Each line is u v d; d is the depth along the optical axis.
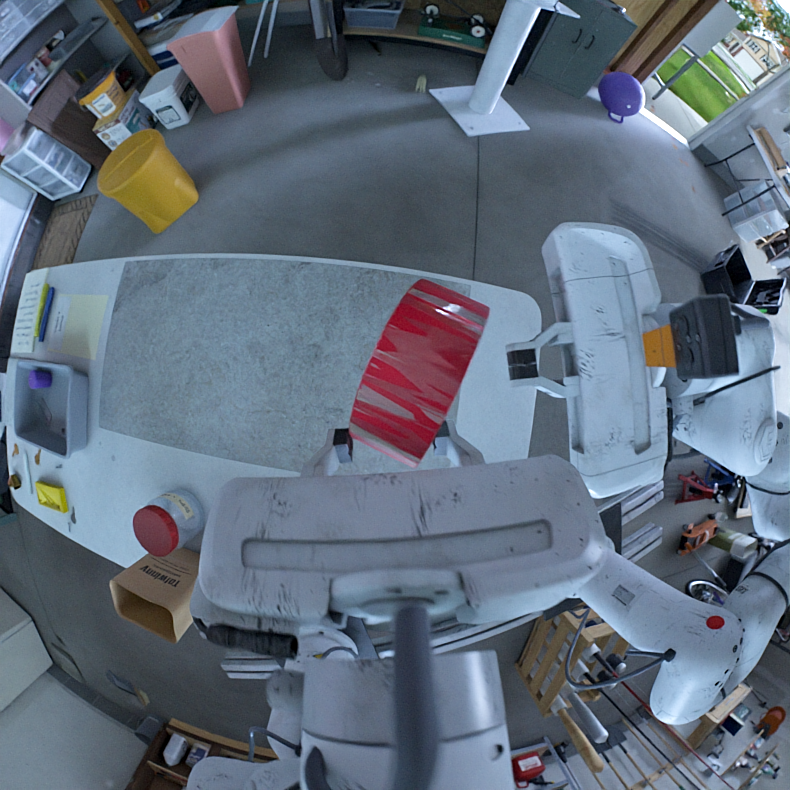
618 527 0.414
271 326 0.417
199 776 0.099
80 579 1.021
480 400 0.441
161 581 0.301
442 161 1.194
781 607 0.100
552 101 1.259
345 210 1.159
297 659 0.312
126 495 0.394
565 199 1.245
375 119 1.169
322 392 0.423
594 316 0.172
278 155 1.133
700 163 1.406
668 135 1.370
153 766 0.554
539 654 1.084
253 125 1.119
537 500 0.129
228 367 0.412
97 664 0.993
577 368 0.188
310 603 0.099
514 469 0.145
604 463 0.172
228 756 0.933
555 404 1.227
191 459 0.407
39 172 0.661
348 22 0.939
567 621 0.979
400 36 0.989
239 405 0.413
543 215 1.231
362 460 0.427
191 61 0.669
